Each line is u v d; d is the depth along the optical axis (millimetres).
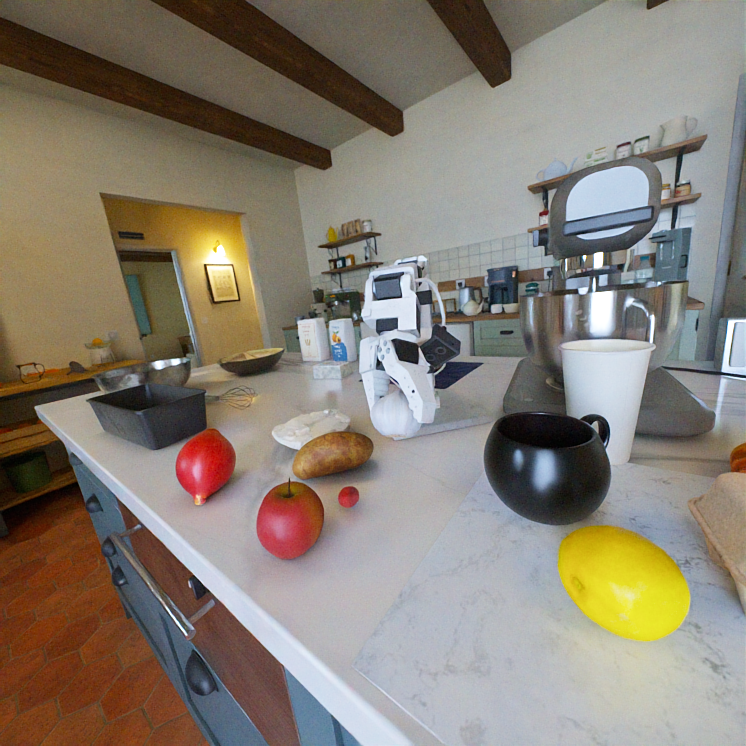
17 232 2183
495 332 2394
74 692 1025
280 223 3844
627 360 327
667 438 408
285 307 3958
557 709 165
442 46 2237
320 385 880
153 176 2793
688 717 156
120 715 949
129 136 2646
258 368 1123
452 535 289
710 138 1904
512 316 2266
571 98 2237
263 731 441
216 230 4621
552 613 212
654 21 1925
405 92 2699
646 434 423
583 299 414
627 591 173
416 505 337
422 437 492
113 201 3678
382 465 425
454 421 504
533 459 266
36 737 921
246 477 436
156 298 8315
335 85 2288
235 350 4936
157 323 8360
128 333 2703
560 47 2207
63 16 1707
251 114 2747
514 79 2406
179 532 339
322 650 207
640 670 177
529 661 187
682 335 1769
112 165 2568
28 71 1834
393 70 2418
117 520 781
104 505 857
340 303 3615
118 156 2595
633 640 191
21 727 949
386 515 327
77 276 2434
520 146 2486
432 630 210
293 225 3996
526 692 173
